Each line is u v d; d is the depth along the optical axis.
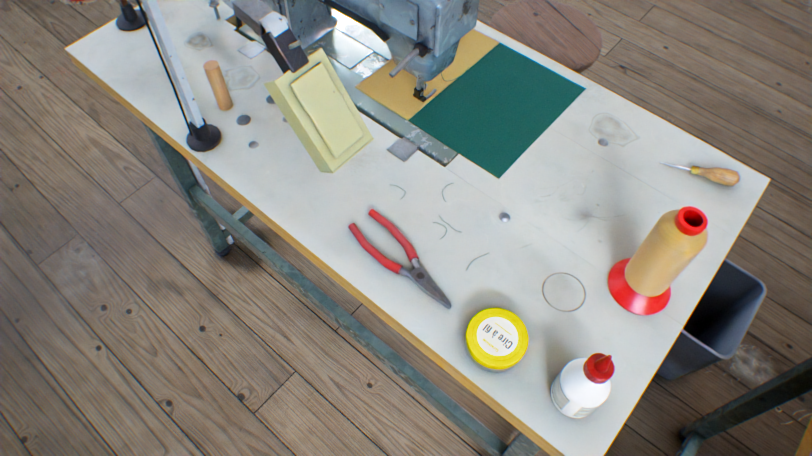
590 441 0.679
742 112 2.115
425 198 0.876
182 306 1.658
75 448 1.431
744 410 1.181
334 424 1.477
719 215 0.863
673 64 2.257
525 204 0.871
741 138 2.041
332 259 0.815
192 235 1.793
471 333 0.723
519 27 1.524
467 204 0.870
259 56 1.053
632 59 2.270
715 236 0.841
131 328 1.617
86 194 1.879
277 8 0.992
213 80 0.915
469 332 0.723
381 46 1.070
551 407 0.701
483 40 1.079
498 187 0.888
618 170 0.909
